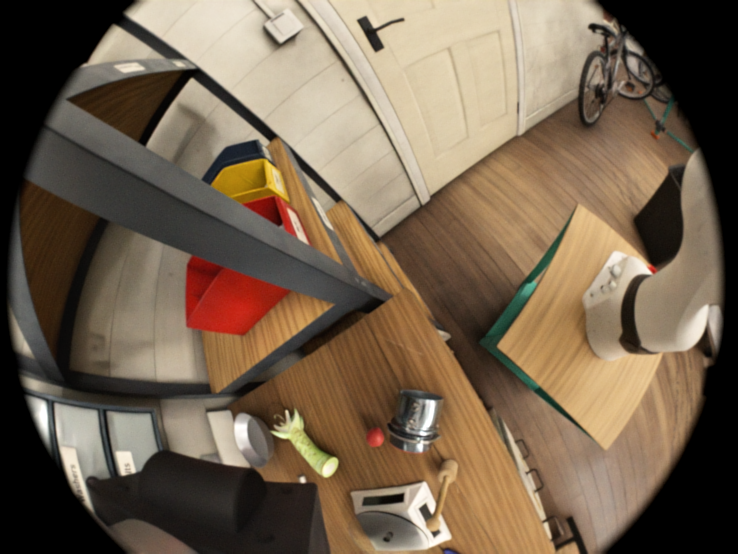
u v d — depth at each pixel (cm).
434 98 72.8
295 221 30.6
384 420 23.4
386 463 21.5
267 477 28.3
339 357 28.6
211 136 49.7
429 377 22.7
